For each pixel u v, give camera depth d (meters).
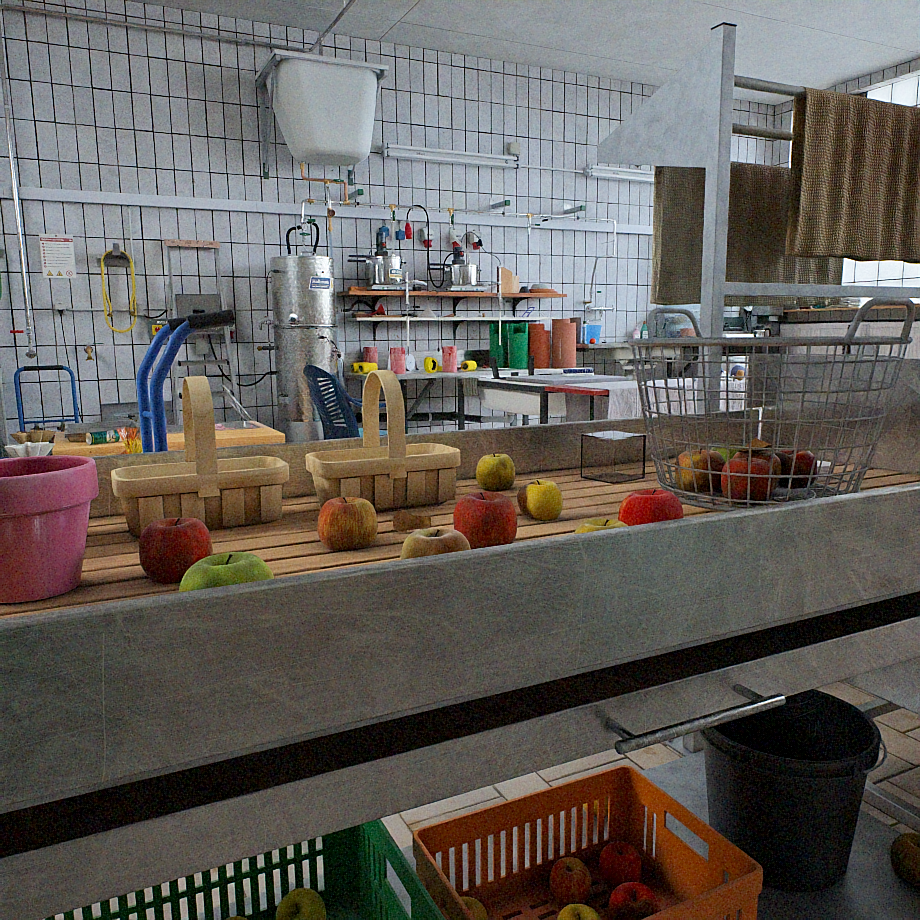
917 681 1.455
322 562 0.868
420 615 0.578
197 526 0.811
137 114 5.474
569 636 0.643
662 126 1.963
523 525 1.031
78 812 0.637
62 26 5.201
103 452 3.801
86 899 0.535
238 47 5.701
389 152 6.231
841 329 7.423
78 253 5.438
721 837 1.109
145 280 5.655
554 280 7.177
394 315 6.289
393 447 1.095
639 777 1.268
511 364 6.593
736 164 2.379
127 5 5.350
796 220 2.125
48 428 5.514
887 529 0.809
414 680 0.584
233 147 5.786
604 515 1.088
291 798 0.592
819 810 1.192
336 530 0.903
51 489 0.722
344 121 5.540
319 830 0.606
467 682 0.606
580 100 7.023
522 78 6.739
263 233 5.973
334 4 5.459
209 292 5.860
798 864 1.220
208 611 0.508
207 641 0.511
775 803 1.204
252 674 0.528
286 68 5.327
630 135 2.074
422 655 0.584
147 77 5.468
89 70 5.307
